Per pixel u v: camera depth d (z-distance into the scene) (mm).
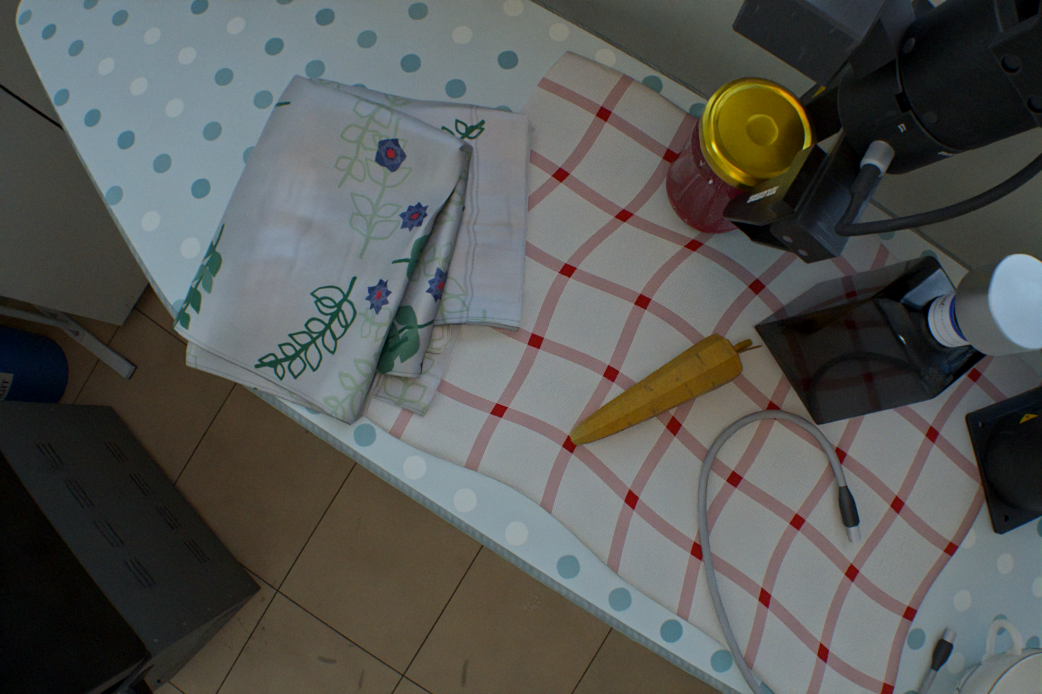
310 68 413
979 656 366
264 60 414
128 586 868
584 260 397
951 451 382
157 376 1264
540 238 398
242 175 383
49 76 414
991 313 211
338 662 1195
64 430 1024
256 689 1186
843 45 196
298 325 375
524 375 387
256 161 379
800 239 247
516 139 397
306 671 1192
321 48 415
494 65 414
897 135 221
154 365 1267
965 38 175
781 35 210
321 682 1190
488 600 1213
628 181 403
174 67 414
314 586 1214
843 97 239
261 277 370
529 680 1194
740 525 377
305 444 1249
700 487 375
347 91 395
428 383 384
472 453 381
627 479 380
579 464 380
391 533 1228
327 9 419
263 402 1259
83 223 972
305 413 384
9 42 665
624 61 415
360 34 417
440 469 380
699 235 399
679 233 399
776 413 380
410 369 373
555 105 408
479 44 416
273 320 373
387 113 373
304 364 378
